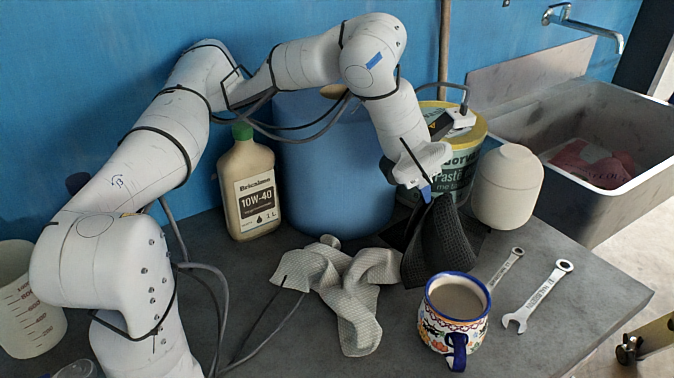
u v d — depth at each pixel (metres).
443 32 1.062
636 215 1.248
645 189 1.153
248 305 0.769
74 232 0.402
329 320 0.744
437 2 1.052
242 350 0.698
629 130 1.497
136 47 0.740
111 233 0.400
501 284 0.805
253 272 0.831
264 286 0.803
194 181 0.928
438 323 0.645
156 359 0.474
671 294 1.913
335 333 0.723
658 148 1.439
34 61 0.671
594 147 1.599
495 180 0.838
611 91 1.510
